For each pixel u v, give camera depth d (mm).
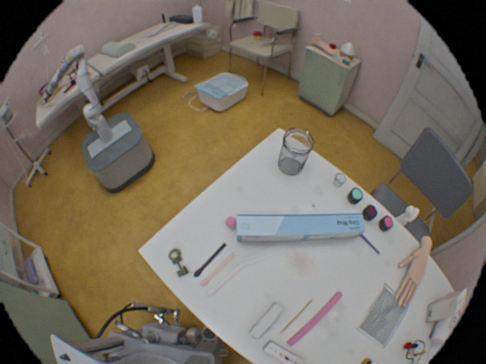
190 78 2093
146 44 1385
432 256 911
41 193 1441
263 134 1668
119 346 534
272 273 470
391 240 491
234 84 1886
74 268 1147
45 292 921
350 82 1514
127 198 1412
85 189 1452
